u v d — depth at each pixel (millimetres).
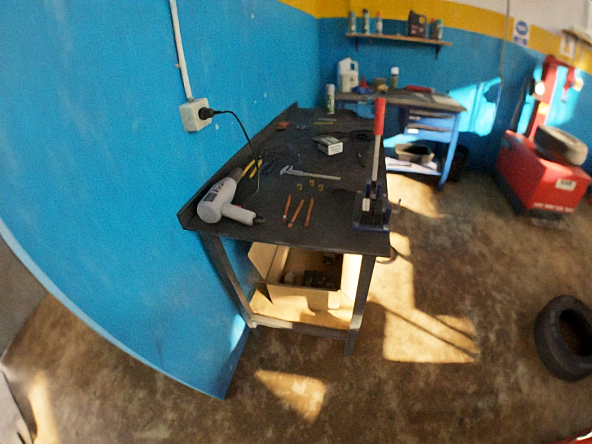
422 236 1783
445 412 820
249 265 1200
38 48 176
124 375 946
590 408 518
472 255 1588
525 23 1382
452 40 1777
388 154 2456
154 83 479
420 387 946
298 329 1026
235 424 839
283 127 1245
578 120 1723
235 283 896
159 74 486
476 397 840
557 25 1228
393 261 1591
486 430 691
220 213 651
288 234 628
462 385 909
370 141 1099
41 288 1222
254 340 1205
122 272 457
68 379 815
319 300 1023
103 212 400
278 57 1220
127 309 465
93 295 370
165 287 611
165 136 561
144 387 918
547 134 1449
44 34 175
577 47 1252
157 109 512
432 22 1628
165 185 591
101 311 387
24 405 531
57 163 279
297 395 968
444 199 2150
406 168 2257
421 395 913
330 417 877
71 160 309
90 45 277
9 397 463
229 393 962
